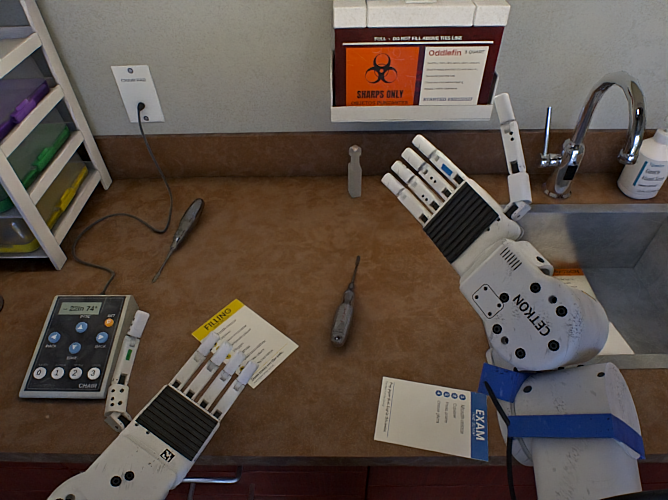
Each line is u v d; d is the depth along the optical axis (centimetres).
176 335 68.6
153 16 75.9
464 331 68.0
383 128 90.5
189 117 89.2
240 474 62.2
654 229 89.5
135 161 94.7
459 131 89.7
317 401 60.6
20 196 68.7
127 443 40.3
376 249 80.9
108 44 79.2
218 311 71.7
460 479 69.3
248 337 68.0
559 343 36.1
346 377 63.1
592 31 76.7
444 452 55.4
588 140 90.0
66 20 76.3
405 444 56.2
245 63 81.5
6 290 75.8
